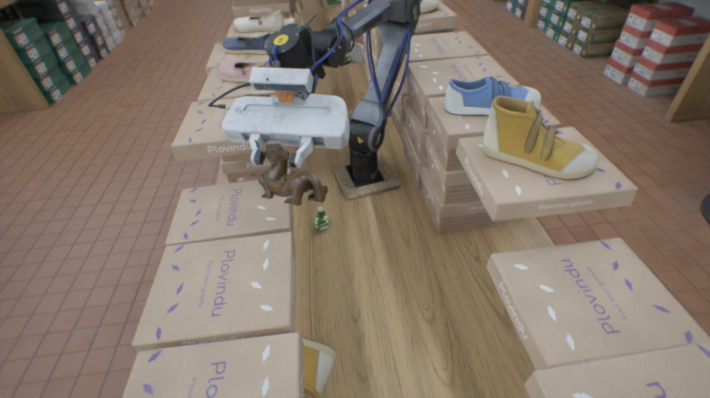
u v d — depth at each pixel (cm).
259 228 63.3
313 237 84.5
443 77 83.9
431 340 64.9
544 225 193.2
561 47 368.4
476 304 69.7
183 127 73.0
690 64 273.8
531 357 47.3
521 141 55.9
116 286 178.5
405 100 95.5
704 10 302.0
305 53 60.5
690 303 156.1
